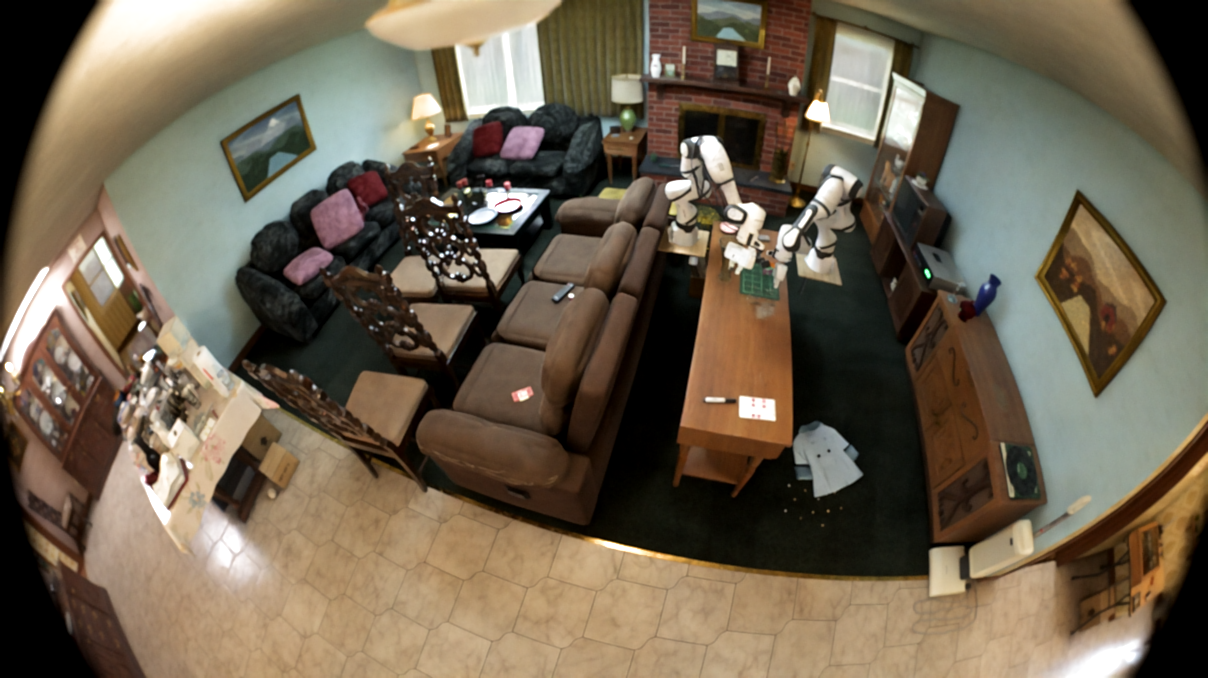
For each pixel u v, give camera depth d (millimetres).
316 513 1898
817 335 2773
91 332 1534
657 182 4040
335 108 3218
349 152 3676
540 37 3683
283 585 1528
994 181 1787
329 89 3017
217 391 1607
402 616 1552
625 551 1849
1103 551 922
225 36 572
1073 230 1011
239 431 1617
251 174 2453
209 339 2355
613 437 2110
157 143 1267
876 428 2212
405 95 4230
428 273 2617
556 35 3626
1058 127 953
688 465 1954
